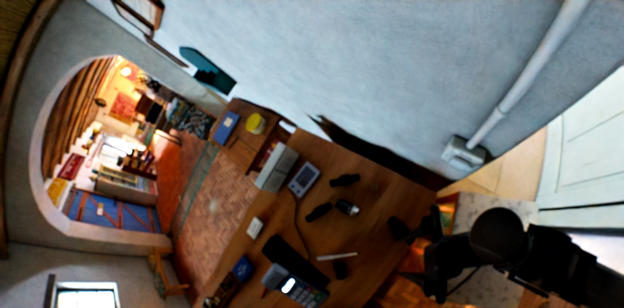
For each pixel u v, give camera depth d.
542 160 0.612
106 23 0.795
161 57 1.484
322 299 0.397
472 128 0.196
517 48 0.065
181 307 1.654
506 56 0.079
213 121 2.384
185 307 1.703
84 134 2.846
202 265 1.962
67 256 0.777
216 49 0.523
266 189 0.628
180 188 2.924
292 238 0.594
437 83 0.181
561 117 0.448
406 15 0.126
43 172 0.897
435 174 0.471
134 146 5.004
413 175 0.639
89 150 2.665
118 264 1.450
